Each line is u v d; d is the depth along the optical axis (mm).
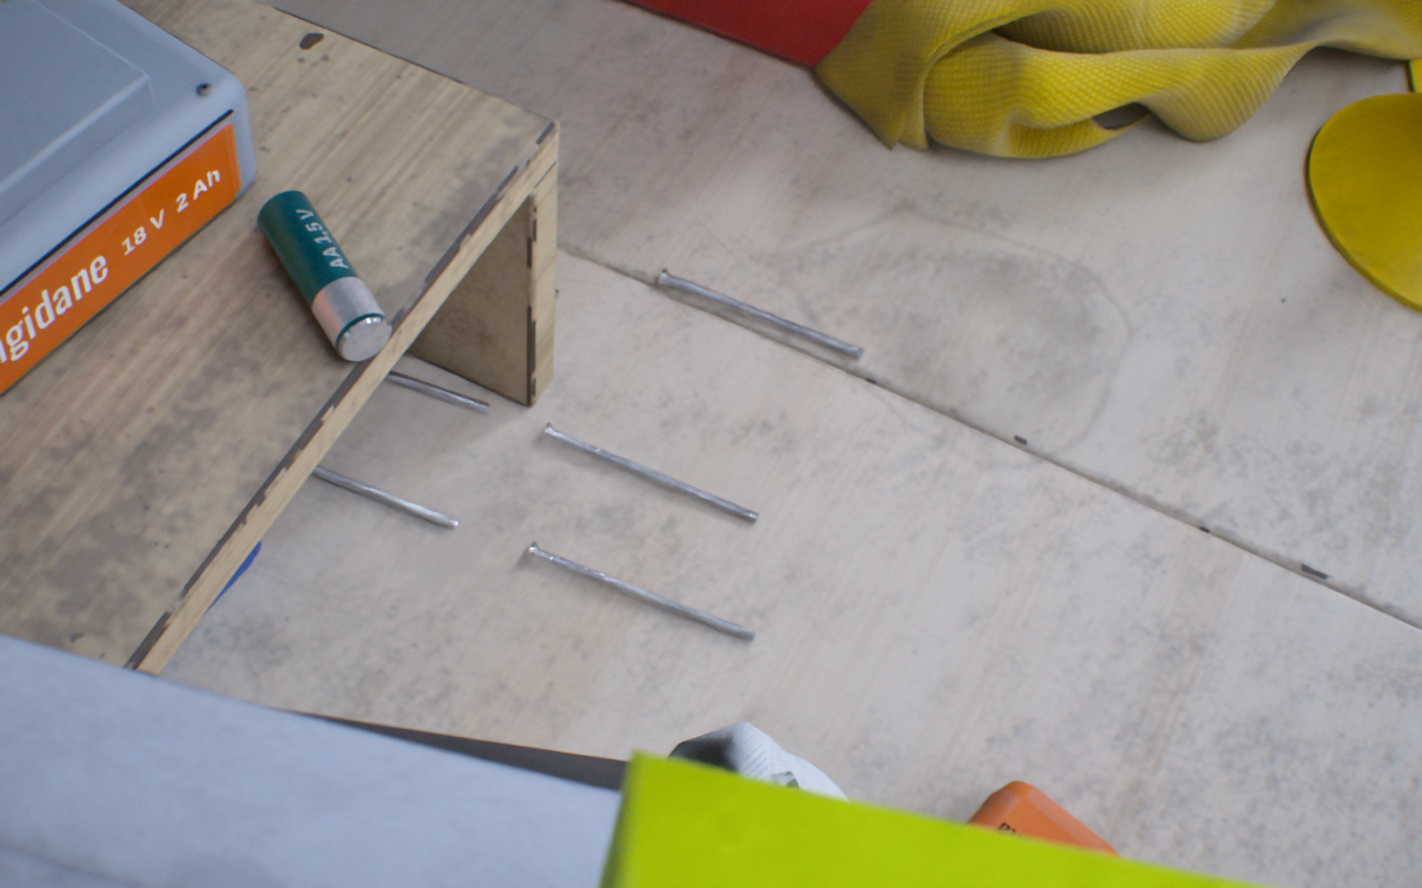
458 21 705
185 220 472
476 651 553
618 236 648
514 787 87
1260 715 558
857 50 672
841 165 675
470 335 588
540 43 701
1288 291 658
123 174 445
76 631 417
